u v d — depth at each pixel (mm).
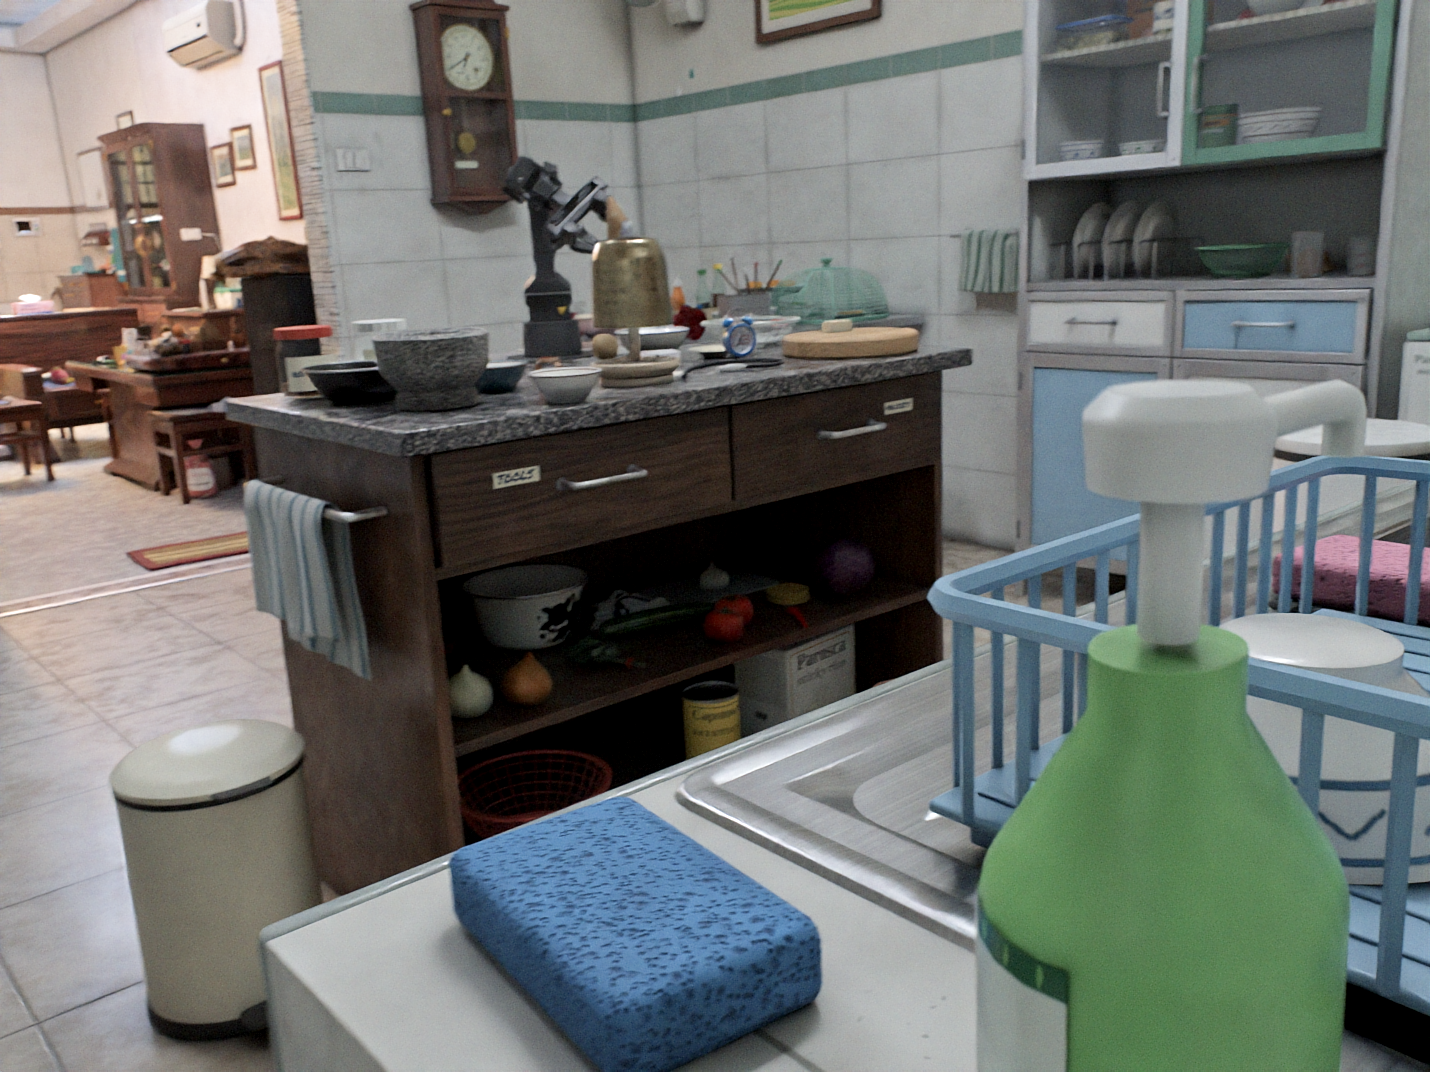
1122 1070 195
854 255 4269
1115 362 3116
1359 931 338
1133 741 203
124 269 9368
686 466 1819
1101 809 201
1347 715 309
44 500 5709
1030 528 3414
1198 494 190
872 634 2427
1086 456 203
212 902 1649
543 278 2625
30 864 2223
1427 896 357
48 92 11164
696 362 2156
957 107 3834
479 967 370
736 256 4727
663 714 2435
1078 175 3119
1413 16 2511
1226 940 192
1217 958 191
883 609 2212
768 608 2215
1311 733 318
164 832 1622
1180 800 198
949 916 377
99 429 8113
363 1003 356
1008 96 3689
